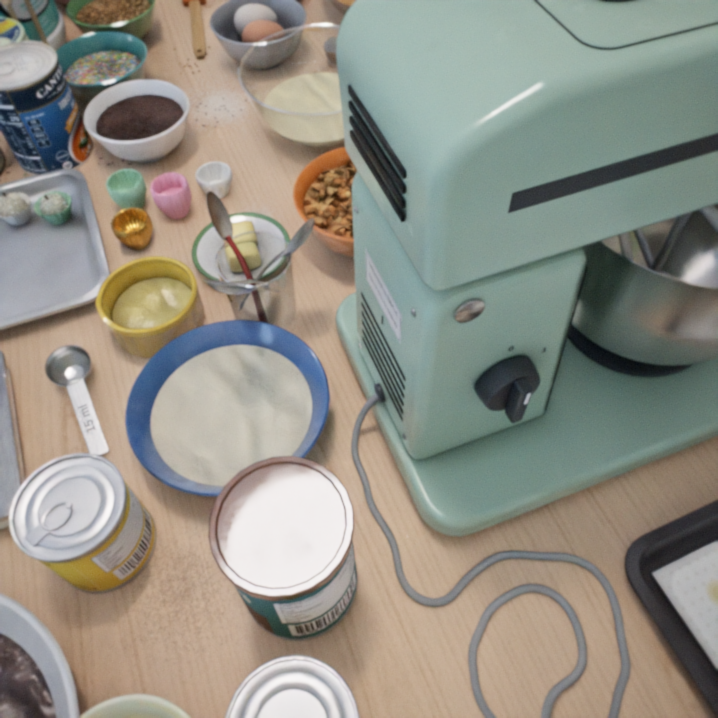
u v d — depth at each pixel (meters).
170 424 0.537
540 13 0.281
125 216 0.676
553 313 0.391
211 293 0.645
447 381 0.409
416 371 0.402
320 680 0.376
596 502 0.515
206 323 0.624
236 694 0.370
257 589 0.364
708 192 0.347
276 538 0.382
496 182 0.279
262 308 0.590
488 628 0.463
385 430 0.522
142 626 0.468
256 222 0.682
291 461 0.409
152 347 0.586
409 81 0.284
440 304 0.345
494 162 0.269
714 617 0.460
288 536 0.383
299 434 0.528
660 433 0.508
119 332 0.570
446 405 0.435
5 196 0.682
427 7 0.298
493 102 0.259
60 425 0.563
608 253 0.421
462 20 0.285
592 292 0.452
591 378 0.538
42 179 0.719
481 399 0.424
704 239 0.570
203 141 0.782
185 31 0.924
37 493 0.445
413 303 0.363
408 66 0.287
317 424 0.519
